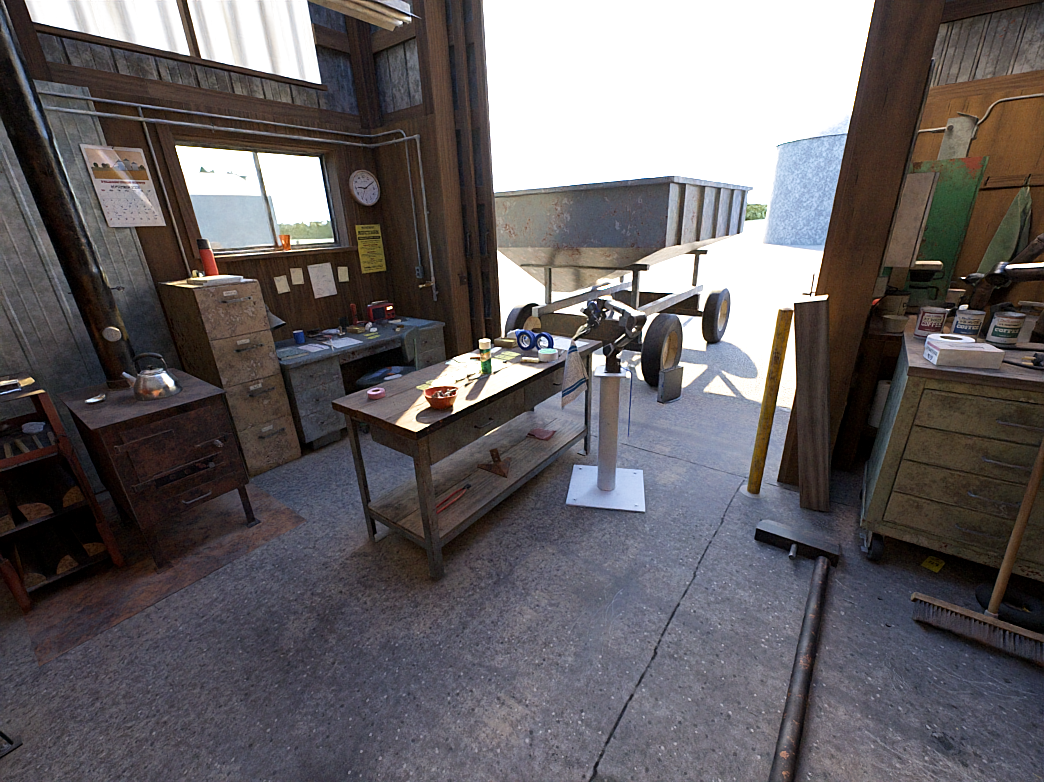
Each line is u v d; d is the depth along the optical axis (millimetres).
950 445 1841
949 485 1885
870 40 1970
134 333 2973
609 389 2526
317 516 2665
